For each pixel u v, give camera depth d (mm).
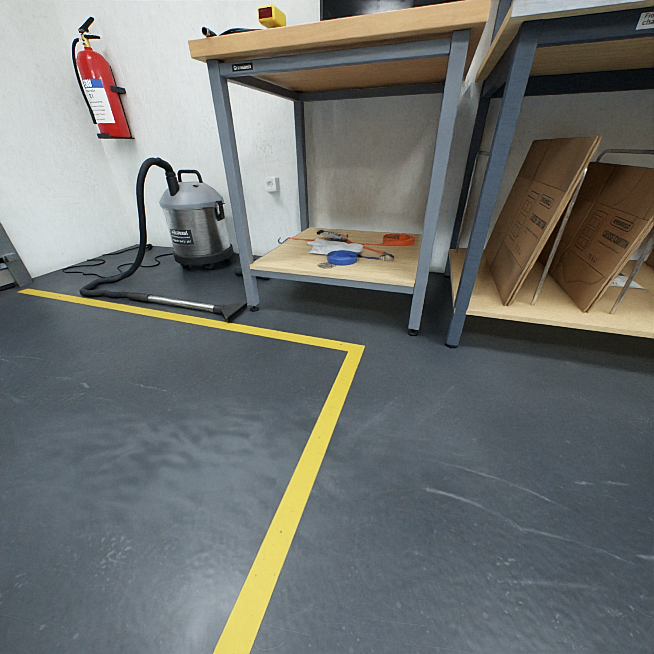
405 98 1364
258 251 2016
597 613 461
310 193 1713
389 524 575
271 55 866
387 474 662
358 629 450
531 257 900
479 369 966
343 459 696
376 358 1025
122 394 894
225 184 1850
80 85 1691
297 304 1388
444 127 795
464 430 761
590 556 525
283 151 1646
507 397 857
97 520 589
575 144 829
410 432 758
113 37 1629
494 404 835
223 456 708
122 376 965
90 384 934
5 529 578
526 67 665
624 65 1019
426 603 475
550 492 622
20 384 940
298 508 602
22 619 466
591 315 936
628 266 1297
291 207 1790
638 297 1038
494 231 1396
